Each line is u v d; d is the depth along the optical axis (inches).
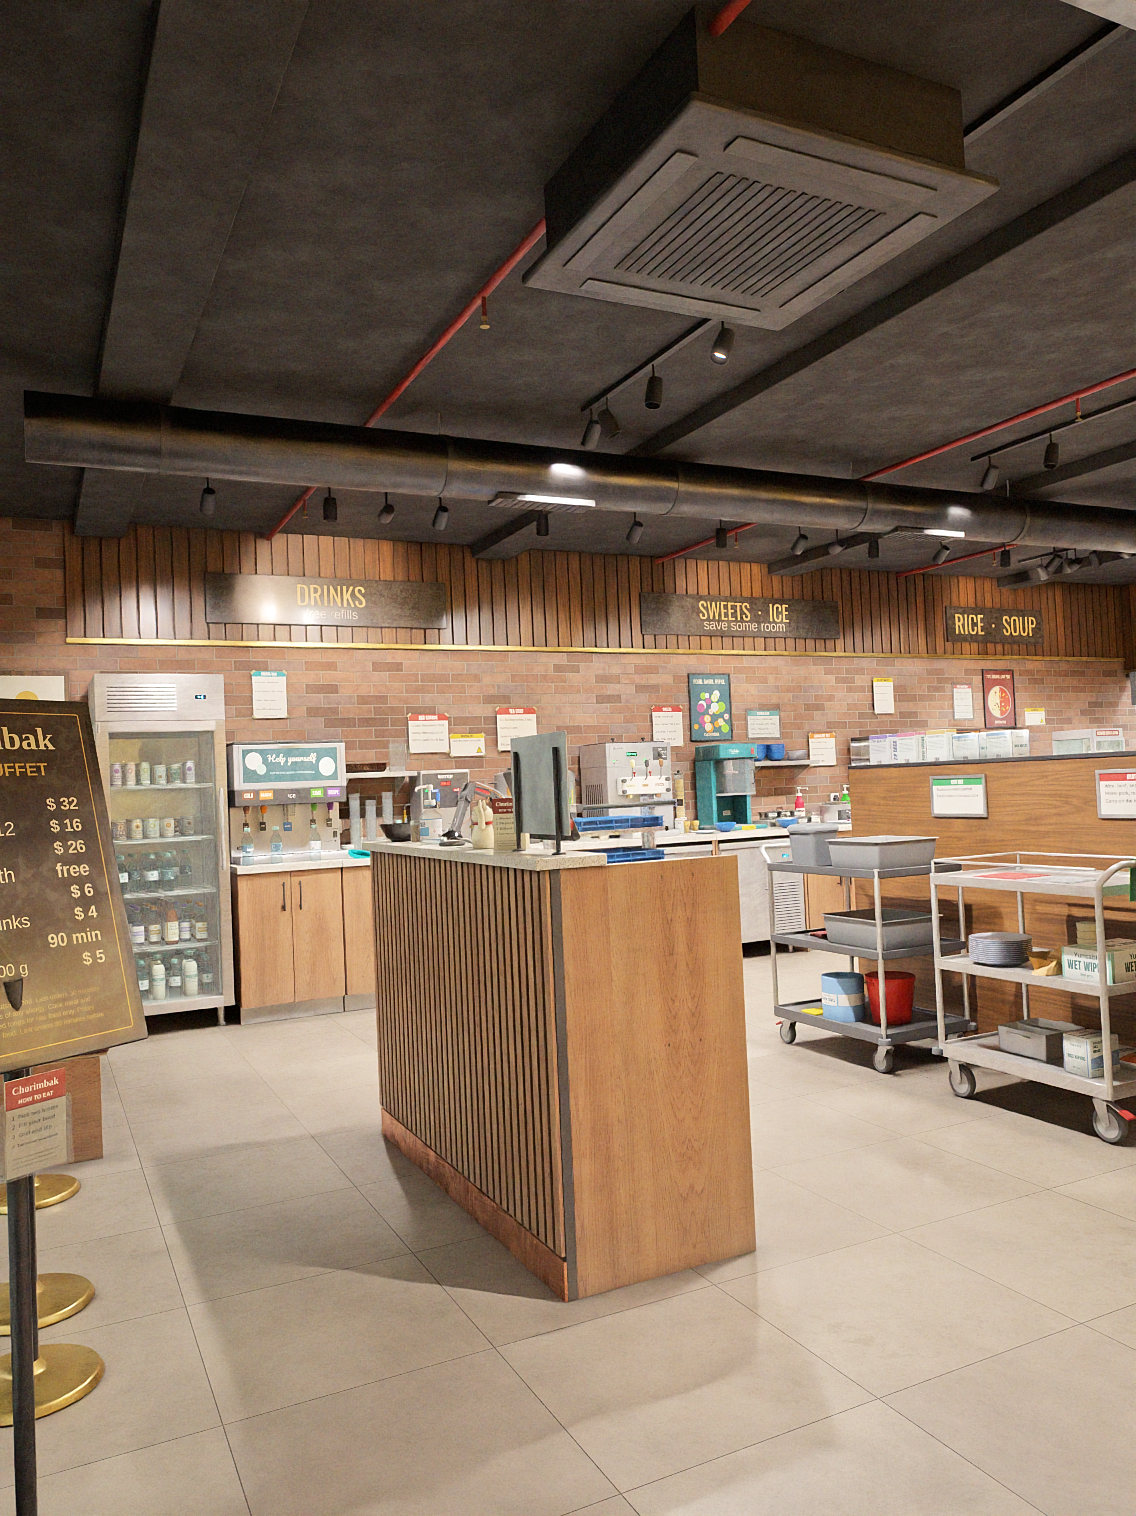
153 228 122.98
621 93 108.08
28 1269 69.72
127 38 97.42
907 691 373.34
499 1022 120.16
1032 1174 135.44
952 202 110.71
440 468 191.98
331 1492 79.46
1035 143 120.00
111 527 254.14
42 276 140.27
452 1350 98.90
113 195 122.37
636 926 112.38
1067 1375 90.53
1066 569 344.39
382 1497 78.65
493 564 307.12
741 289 128.33
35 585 256.39
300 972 250.30
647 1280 111.13
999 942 164.02
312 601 283.32
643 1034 112.18
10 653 253.45
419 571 297.38
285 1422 88.63
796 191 107.35
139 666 265.64
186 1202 138.38
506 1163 119.79
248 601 276.18
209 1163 152.92
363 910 257.36
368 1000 259.32
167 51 94.14
